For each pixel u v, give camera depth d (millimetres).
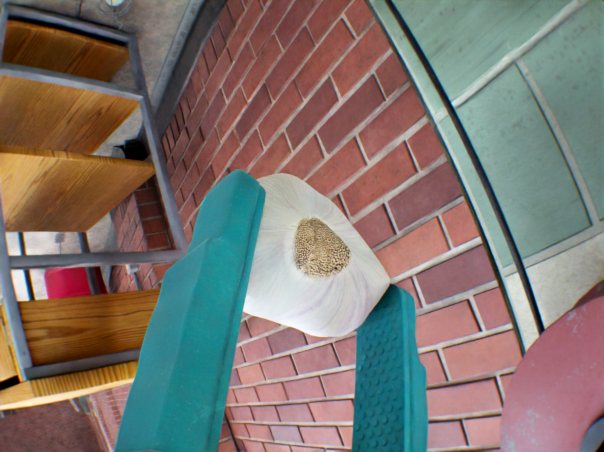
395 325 172
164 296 126
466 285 659
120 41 1295
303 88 926
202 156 1427
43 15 1005
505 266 488
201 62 1334
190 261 124
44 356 735
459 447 704
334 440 1043
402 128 721
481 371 651
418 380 159
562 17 357
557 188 414
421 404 154
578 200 393
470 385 670
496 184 482
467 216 641
